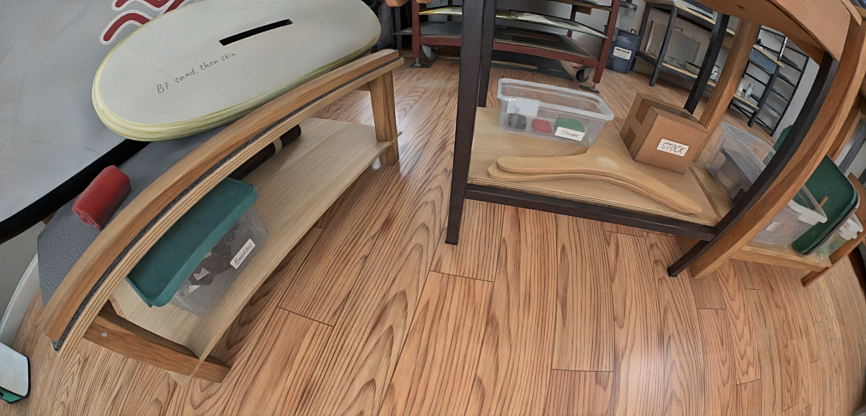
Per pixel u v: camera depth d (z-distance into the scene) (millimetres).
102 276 160
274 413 329
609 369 376
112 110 202
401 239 618
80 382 220
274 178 636
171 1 257
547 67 1684
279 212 551
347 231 635
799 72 780
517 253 584
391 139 742
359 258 580
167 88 262
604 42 1135
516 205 467
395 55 579
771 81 1016
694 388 294
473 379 393
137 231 201
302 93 383
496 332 457
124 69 208
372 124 1008
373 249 598
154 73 245
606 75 1732
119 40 211
